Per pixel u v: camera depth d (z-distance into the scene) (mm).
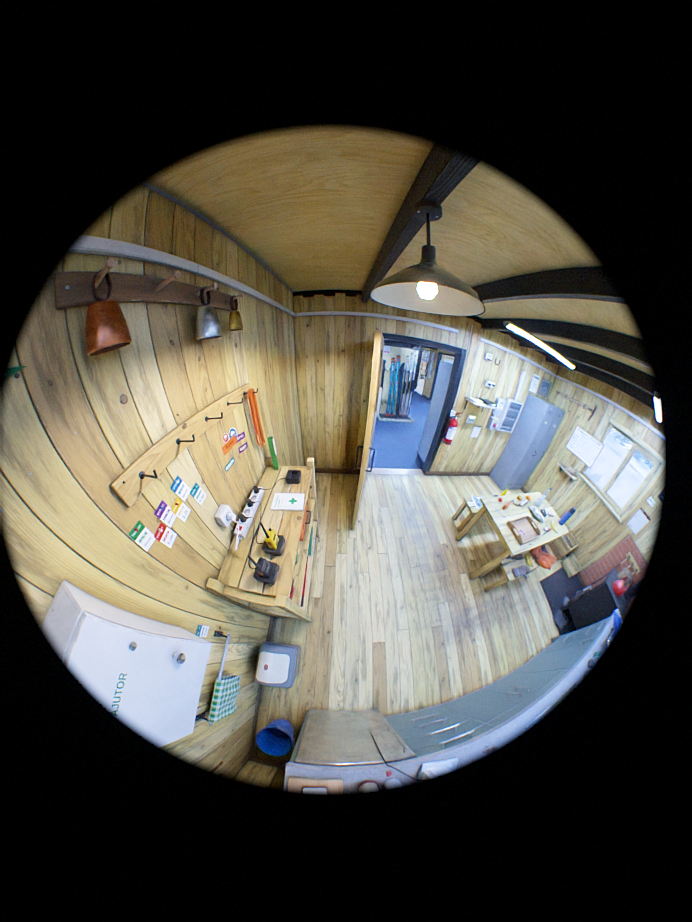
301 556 1050
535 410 1648
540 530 987
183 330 392
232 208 199
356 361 1904
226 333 631
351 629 1161
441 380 2332
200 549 552
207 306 383
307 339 1772
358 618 1244
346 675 812
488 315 1145
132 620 156
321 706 577
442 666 738
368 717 418
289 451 1953
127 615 160
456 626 1017
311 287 1323
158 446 372
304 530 1199
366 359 1879
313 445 2656
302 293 1441
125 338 169
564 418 1385
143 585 263
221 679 352
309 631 1145
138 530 296
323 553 1823
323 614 1283
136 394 288
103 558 173
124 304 160
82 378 130
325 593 1456
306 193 195
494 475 2661
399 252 454
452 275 231
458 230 255
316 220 358
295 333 1730
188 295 335
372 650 986
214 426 670
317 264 823
